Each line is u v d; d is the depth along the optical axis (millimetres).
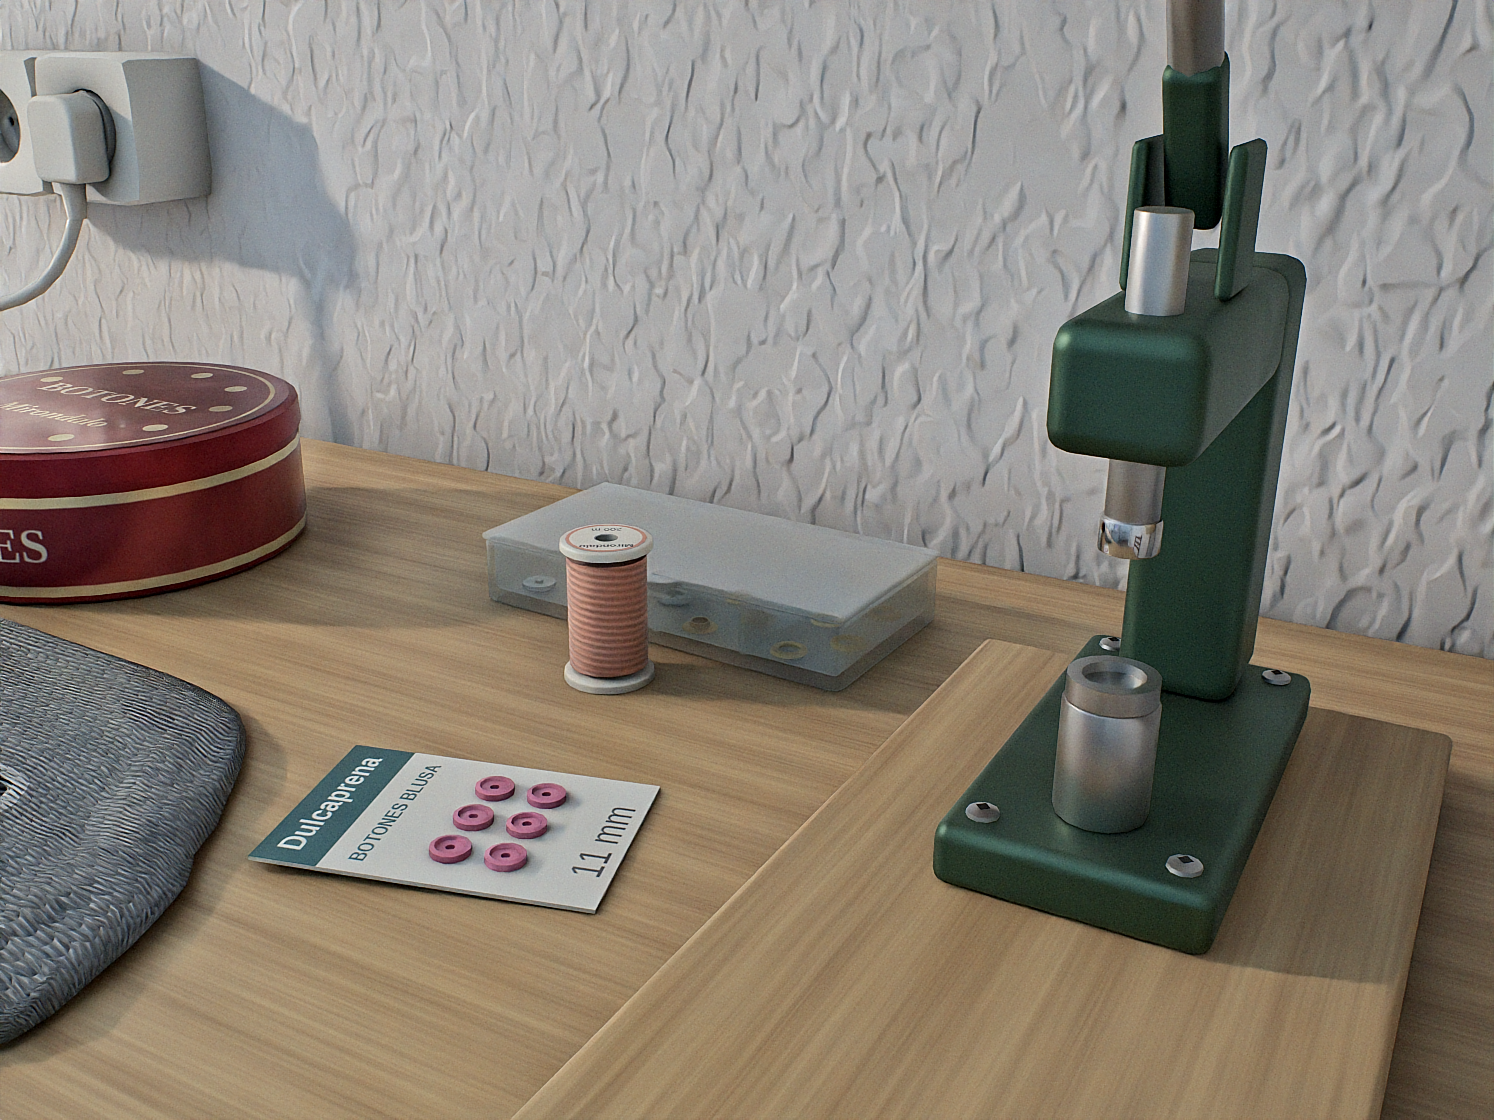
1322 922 321
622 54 610
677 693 468
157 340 804
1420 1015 319
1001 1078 273
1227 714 382
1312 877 338
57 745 410
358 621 521
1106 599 548
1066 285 550
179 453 529
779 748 434
